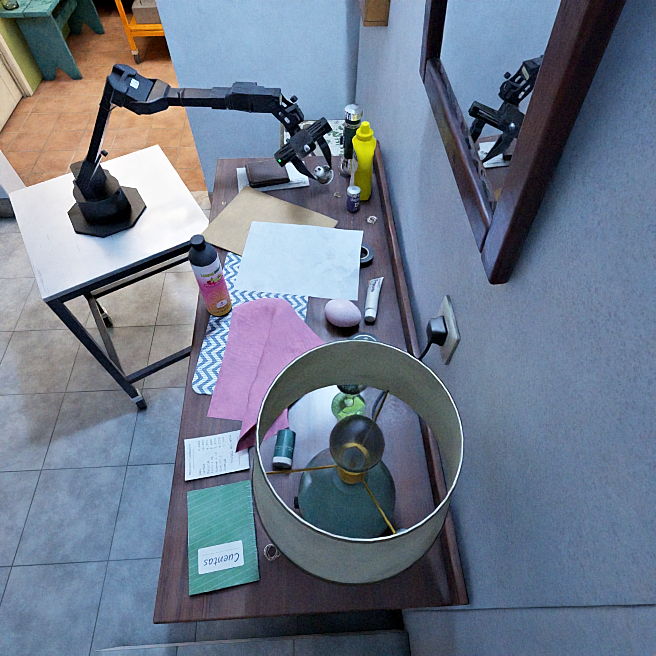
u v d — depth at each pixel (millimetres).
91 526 1439
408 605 649
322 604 649
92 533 1427
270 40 1628
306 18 1573
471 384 607
